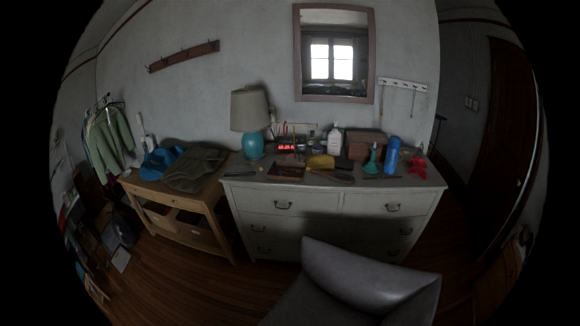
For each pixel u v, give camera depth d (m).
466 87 1.492
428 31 0.797
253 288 1.145
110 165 1.141
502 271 0.340
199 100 1.249
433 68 0.926
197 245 1.308
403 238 1.032
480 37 0.840
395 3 0.752
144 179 0.988
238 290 1.114
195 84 1.187
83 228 0.751
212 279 1.167
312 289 0.765
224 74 1.140
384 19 0.837
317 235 1.068
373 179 0.893
